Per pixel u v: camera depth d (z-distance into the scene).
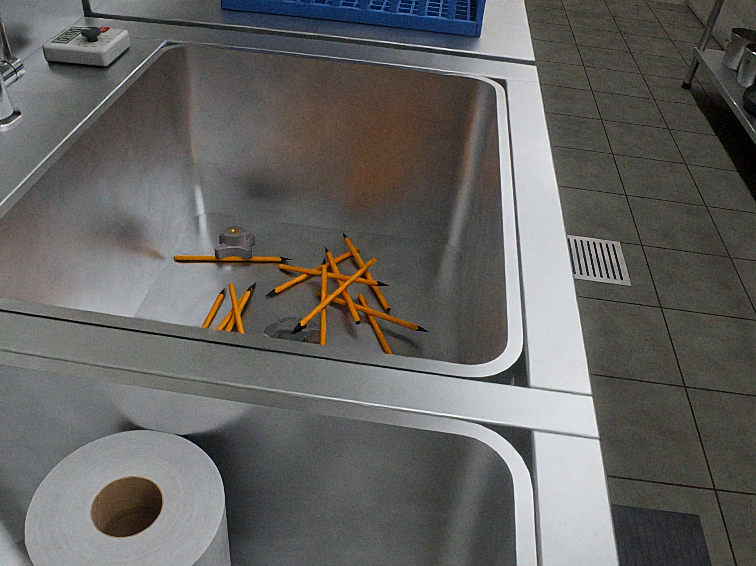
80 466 0.416
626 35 3.584
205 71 0.862
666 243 2.070
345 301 0.874
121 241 0.775
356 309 0.869
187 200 0.981
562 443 0.403
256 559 0.569
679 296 1.871
